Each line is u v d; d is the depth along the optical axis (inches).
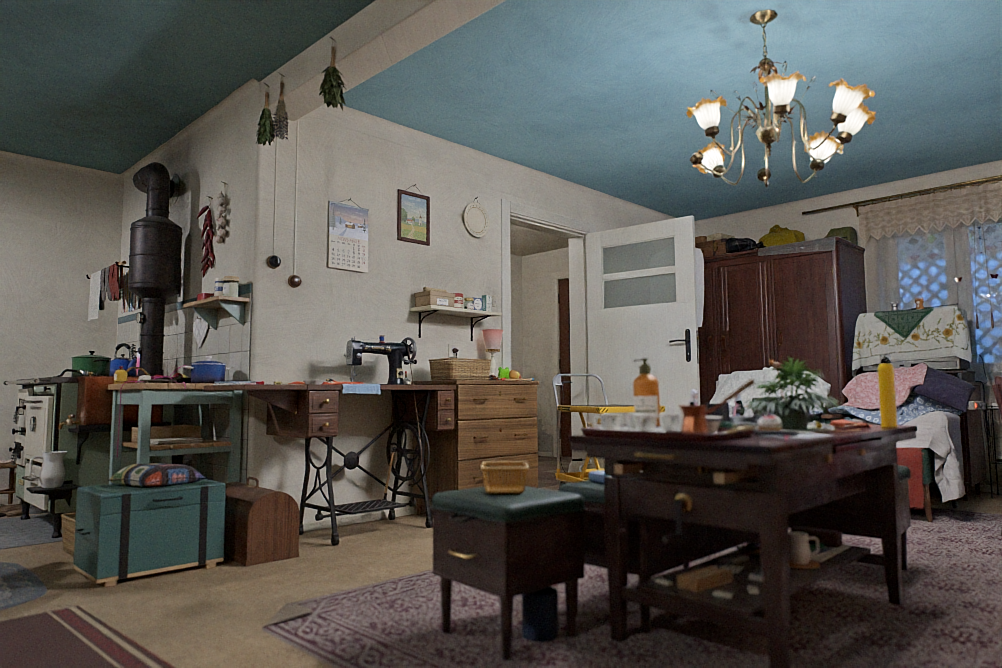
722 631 80.94
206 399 132.39
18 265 184.46
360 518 151.78
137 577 107.31
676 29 123.36
